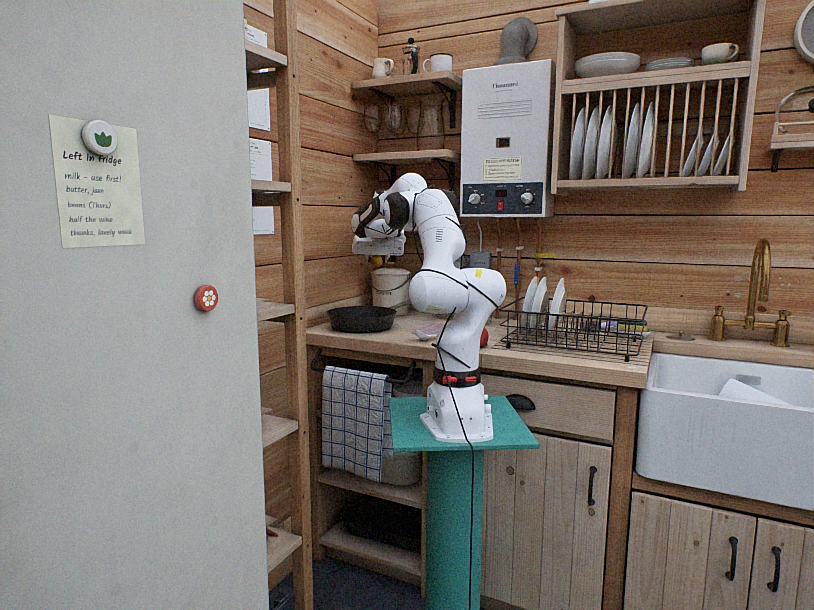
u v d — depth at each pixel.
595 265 2.048
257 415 0.829
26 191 0.513
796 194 1.744
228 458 0.780
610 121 1.761
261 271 1.760
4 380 0.508
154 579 0.680
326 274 2.091
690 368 1.774
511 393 1.618
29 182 0.515
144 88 0.616
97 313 0.585
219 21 0.706
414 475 1.960
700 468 1.412
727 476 1.386
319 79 1.962
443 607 1.403
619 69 1.744
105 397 0.601
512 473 1.655
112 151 0.576
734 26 1.752
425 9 2.196
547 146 1.900
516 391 1.610
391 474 1.956
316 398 1.989
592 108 1.972
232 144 0.742
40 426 0.541
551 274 2.126
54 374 0.549
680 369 1.787
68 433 0.567
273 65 1.261
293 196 1.316
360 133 2.236
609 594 1.596
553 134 1.821
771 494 1.349
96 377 0.590
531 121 1.911
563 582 1.633
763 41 1.724
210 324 0.730
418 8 2.208
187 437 0.710
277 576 1.958
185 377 0.699
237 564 0.815
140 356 0.637
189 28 0.665
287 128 1.290
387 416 1.805
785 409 1.307
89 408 0.585
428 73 1.993
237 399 0.788
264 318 1.258
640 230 1.961
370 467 1.787
